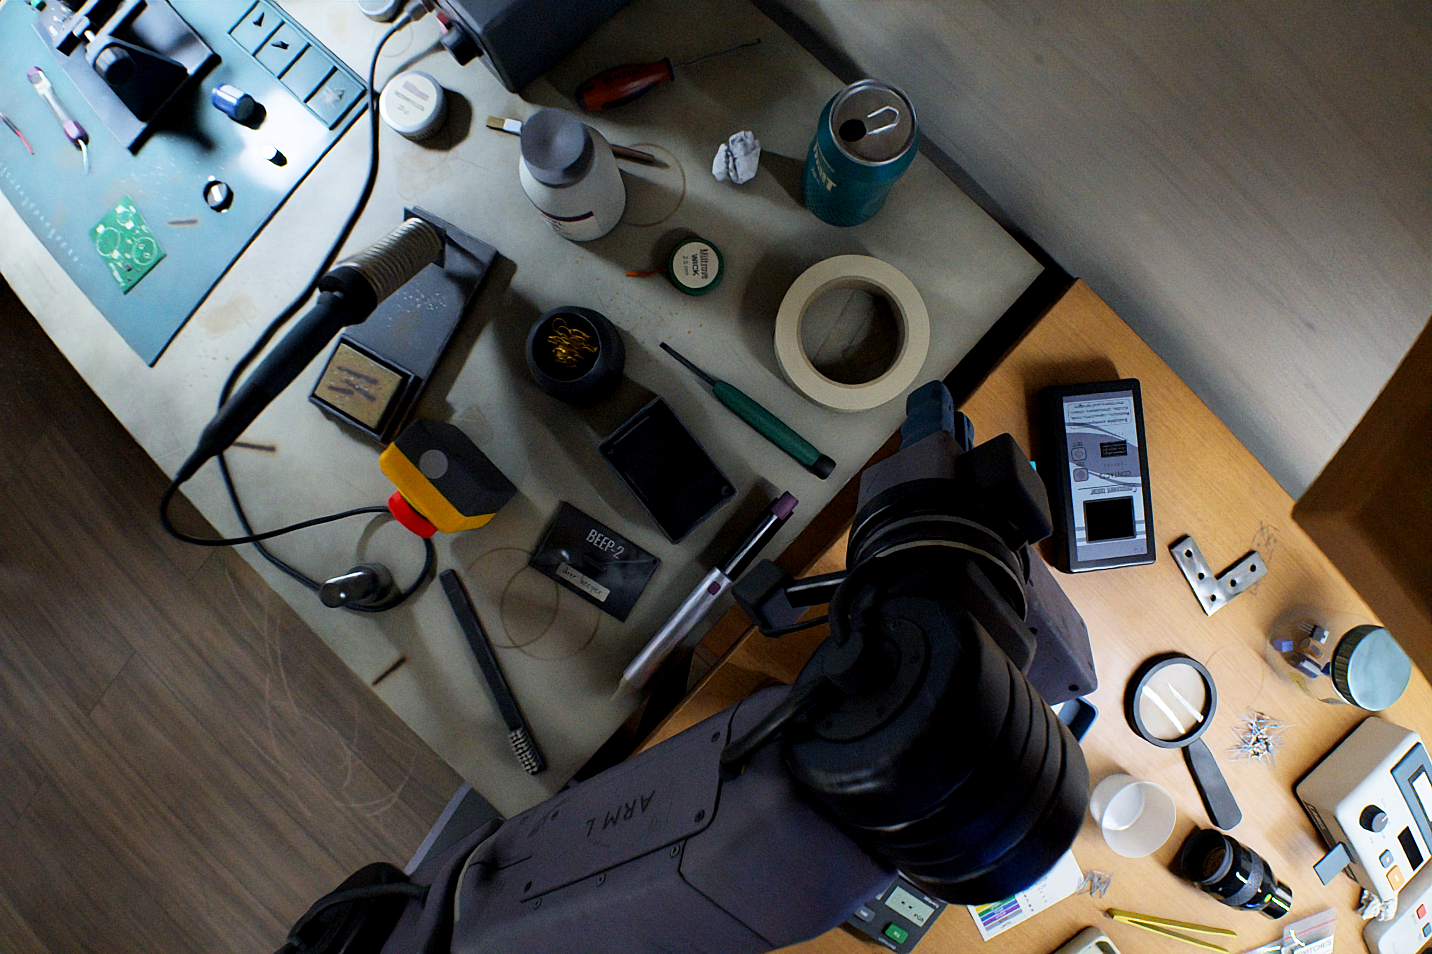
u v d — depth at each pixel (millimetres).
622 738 1301
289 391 562
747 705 258
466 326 561
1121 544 511
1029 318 696
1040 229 564
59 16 482
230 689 1309
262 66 556
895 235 557
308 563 562
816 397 533
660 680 560
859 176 458
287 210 562
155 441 564
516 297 560
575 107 560
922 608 215
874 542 268
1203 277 459
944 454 291
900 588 238
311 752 1308
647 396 559
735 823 216
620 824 256
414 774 1305
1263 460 566
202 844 1310
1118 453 512
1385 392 154
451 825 1044
